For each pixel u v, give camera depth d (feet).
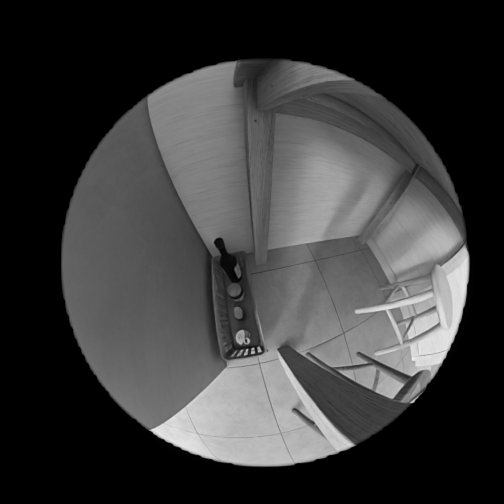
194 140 0.624
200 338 0.988
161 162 0.628
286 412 0.951
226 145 0.759
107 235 0.262
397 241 1.709
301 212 1.718
